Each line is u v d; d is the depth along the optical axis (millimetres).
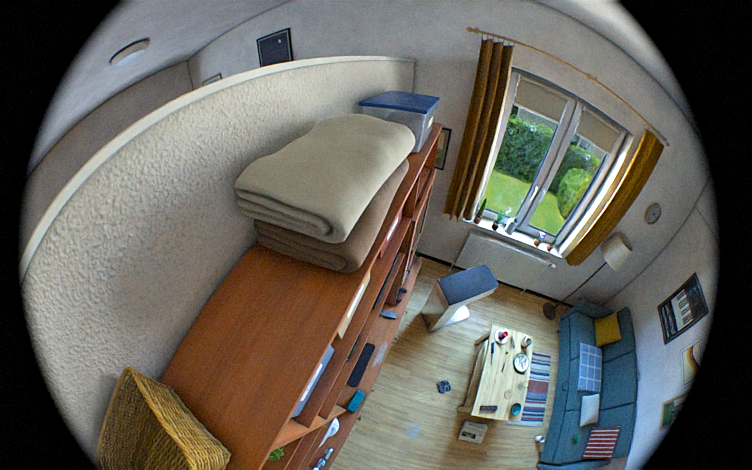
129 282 205
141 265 229
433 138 948
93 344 111
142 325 233
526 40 675
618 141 747
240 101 321
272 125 438
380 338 1645
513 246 2006
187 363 296
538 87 943
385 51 1200
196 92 215
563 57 599
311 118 559
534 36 614
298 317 388
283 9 990
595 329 1485
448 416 1576
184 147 255
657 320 635
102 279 147
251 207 377
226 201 399
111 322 161
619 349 1048
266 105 390
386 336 1656
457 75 1153
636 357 758
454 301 1636
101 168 114
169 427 128
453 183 1790
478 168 1599
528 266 2038
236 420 244
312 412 501
